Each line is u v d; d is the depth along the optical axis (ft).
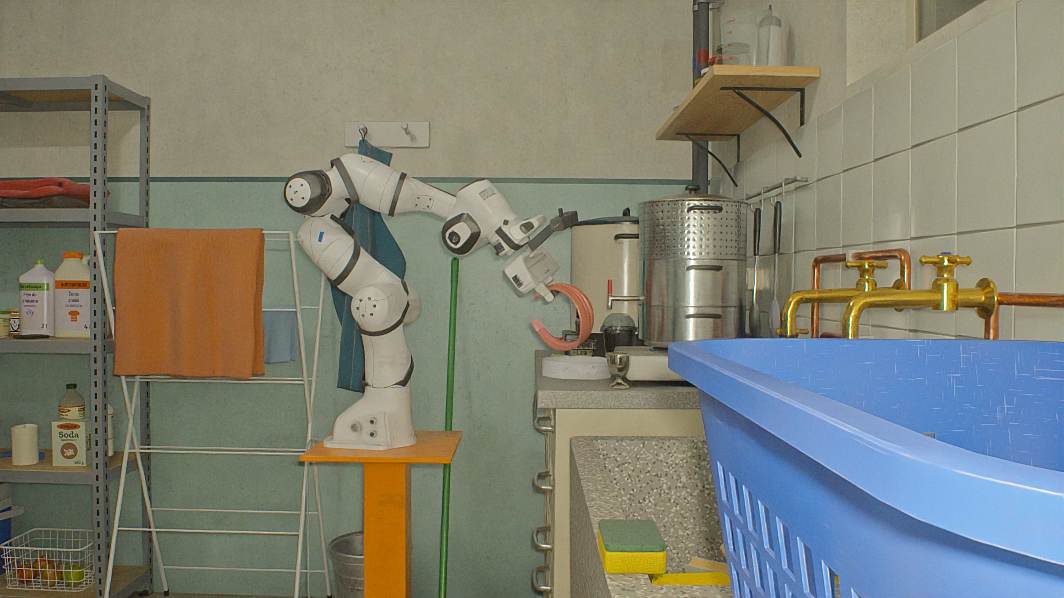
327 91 9.468
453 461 9.566
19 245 9.519
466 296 9.519
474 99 9.466
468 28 9.446
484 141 9.477
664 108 9.462
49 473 8.458
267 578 9.607
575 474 4.639
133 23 9.454
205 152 9.489
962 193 3.866
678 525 5.228
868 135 4.982
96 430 8.436
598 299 8.125
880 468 0.764
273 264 9.516
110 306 8.192
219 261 7.902
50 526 9.600
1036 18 3.253
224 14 9.449
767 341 2.205
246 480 9.579
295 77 9.465
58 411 9.566
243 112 9.476
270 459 9.572
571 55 9.450
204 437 9.568
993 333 3.486
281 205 9.499
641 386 6.138
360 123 9.154
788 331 4.336
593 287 8.159
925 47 4.266
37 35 9.460
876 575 0.960
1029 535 0.599
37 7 9.452
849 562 1.049
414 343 9.534
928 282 4.209
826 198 5.710
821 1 5.838
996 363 2.193
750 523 1.615
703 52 8.795
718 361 1.562
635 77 9.454
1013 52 3.425
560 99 9.463
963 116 3.851
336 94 9.468
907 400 2.185
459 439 6.705
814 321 5.753
